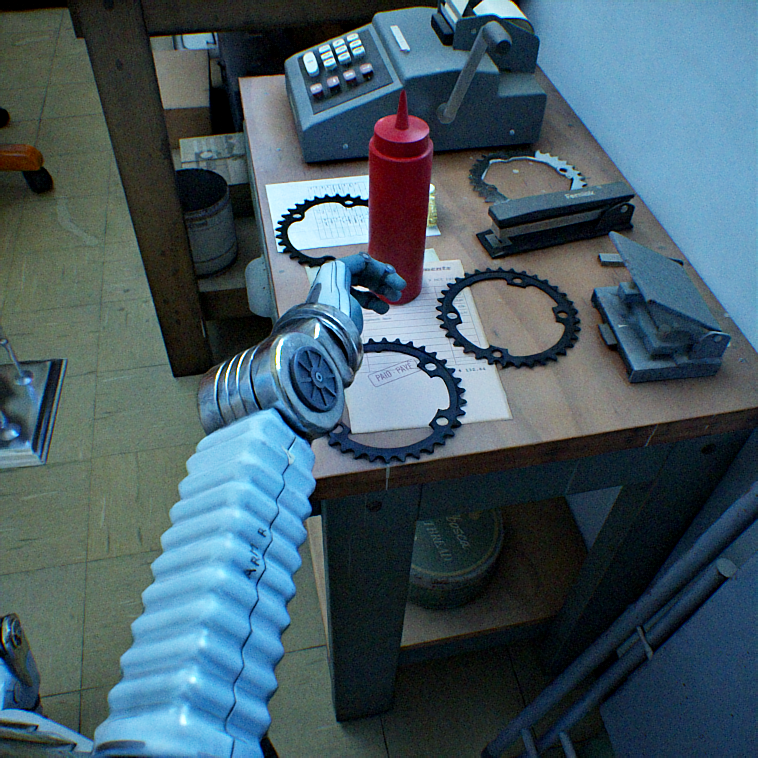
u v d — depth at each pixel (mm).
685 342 653
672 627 689
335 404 438
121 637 1197
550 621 1093
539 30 1073
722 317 727
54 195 2012
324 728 1114
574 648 1094
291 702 1138
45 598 1237
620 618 754
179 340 1500
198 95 1780
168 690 296
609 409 643
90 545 1307
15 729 740
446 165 894
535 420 632
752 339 705
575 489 722
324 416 429
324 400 430
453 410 633
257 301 844
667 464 725
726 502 782
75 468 1416
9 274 1788
